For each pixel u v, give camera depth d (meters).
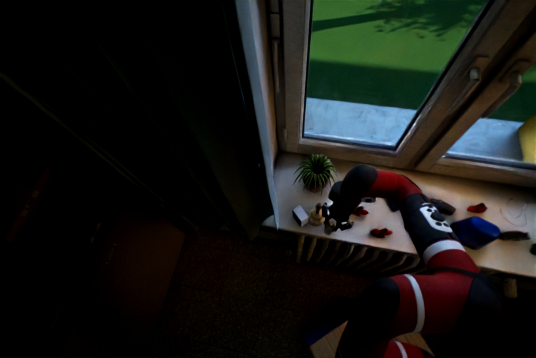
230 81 0.477
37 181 0.931
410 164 1.209
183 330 1.802
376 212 1.182
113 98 0.458
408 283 0.509
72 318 1.063
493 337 1.671
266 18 0.721
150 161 0.734
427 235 0.636
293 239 1.865
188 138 0.553
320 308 1.800
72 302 1.087
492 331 0.478
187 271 1.954
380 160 1.190
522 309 1.720
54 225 1.222
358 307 0.580
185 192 0.800
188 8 0.325
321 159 1.124
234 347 1.743
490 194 1.180
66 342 1.060
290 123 1.087
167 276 1.802
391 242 1.127
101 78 0.424
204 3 0.352
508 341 1.658
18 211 0.889
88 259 1.153
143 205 1.412
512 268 1.057
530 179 1.090
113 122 0.578
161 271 1.712
